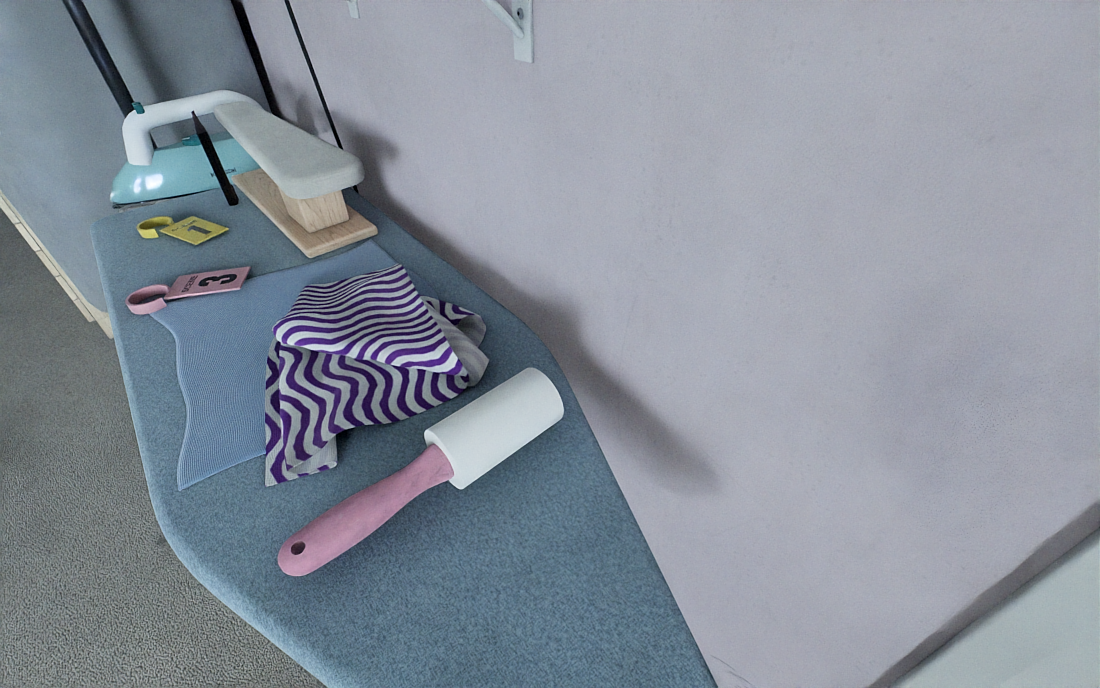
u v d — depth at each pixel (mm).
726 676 620
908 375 291
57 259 1027
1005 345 247
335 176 597
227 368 496
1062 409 240
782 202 306
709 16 293
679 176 358
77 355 1875
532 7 400
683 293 403
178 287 595
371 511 336
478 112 524
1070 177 205
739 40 286
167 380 486
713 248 361
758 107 293
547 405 397
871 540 361
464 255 701
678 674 289
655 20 321
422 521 366
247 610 324
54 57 860
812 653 468
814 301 317
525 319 638
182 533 363
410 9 542
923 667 357
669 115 343
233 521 370
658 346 455
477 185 590
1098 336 219
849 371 319
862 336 302
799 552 425
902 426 307
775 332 350
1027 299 233
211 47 991
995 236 233
